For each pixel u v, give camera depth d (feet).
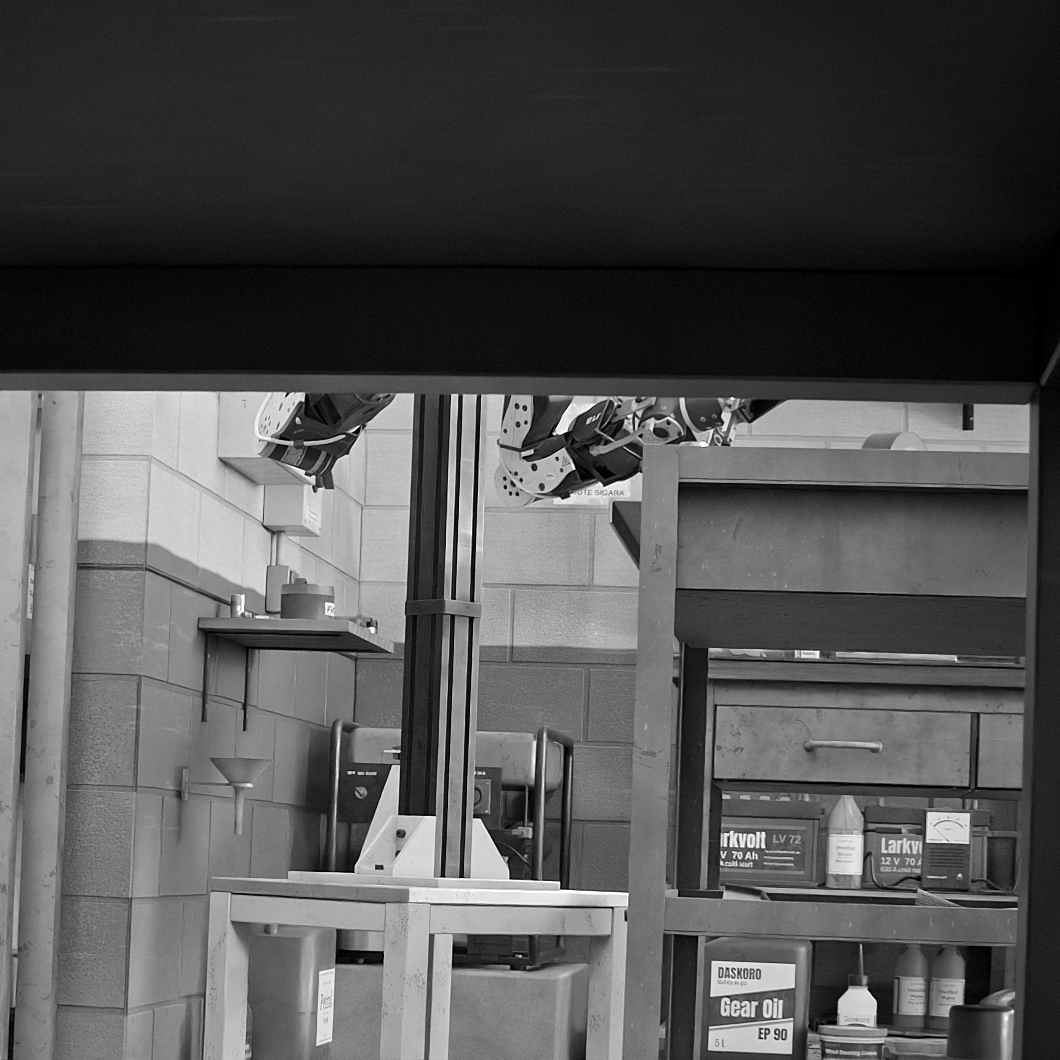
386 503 22.953
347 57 2.702
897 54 2.589
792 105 2.793
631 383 3.648
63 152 3.131
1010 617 8.161
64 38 2.671
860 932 7.586
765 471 7.714
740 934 7.652
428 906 9.259
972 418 21.996
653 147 2.996
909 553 7.716
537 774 20.095
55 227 3.527
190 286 3.727
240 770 16.747
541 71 2.720
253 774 16.800
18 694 15.722
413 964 9.207
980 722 14.153
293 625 17.071
